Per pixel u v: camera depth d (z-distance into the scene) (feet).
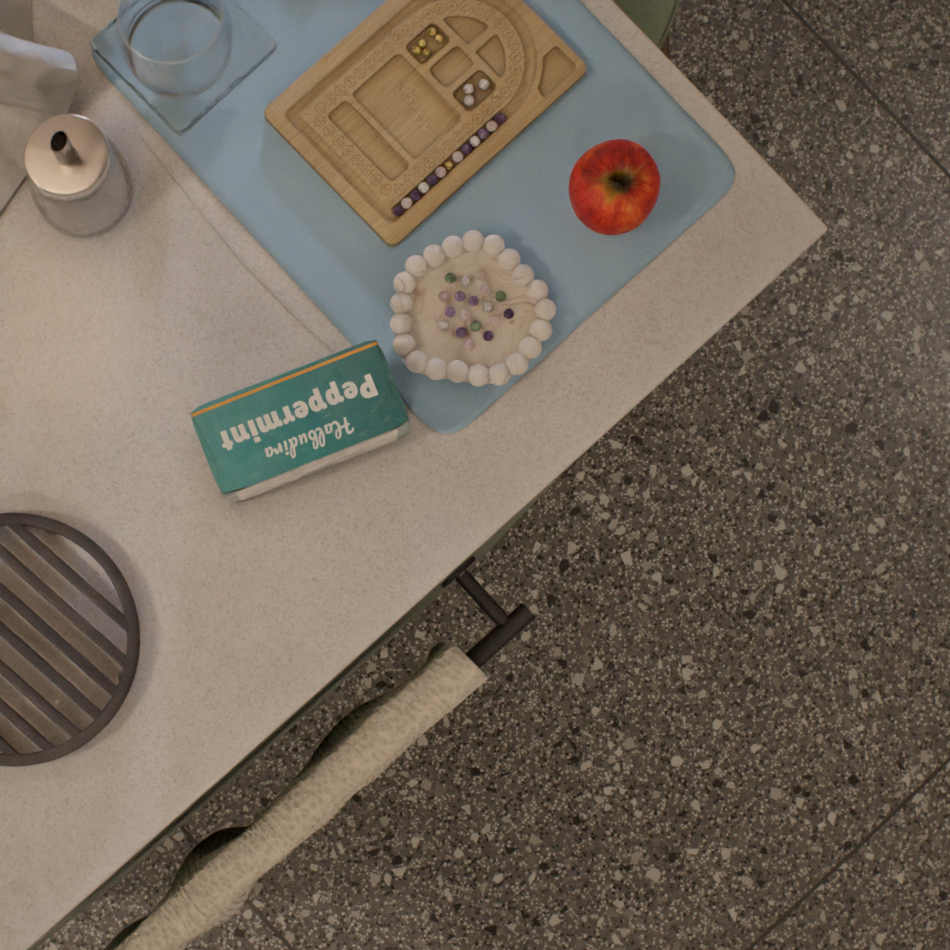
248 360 4.821
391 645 7.715
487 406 4.804
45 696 4.728
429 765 7.662
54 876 4.679
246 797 7.648
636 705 7.688
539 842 7.627
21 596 4.756
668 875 7.612
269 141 4.880
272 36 4.911
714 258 4.850
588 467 7.794
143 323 4.832
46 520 4.717
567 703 7.689
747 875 7.611
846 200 7.918
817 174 7.930
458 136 4.847
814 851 7.621
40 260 4.850
